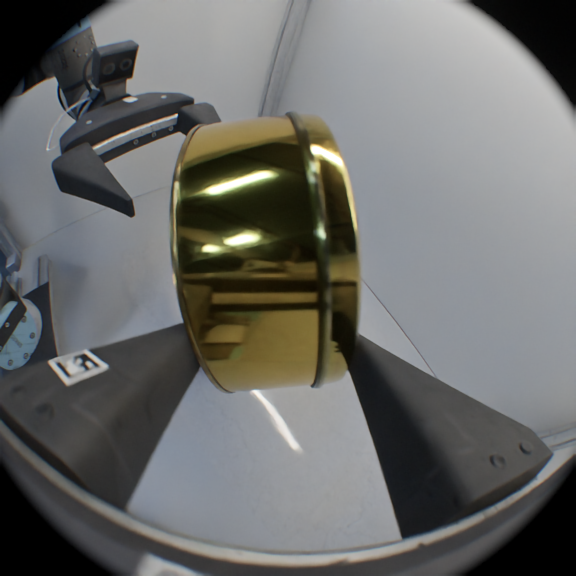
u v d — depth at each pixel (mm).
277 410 394
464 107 239
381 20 232
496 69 152
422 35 204
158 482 269
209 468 310
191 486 283
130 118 147
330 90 424
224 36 333
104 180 119
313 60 404
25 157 246
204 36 310
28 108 172
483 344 374
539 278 244
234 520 264
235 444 344
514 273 285
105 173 121
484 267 334
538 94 120
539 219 217
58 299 372
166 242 524
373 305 573
